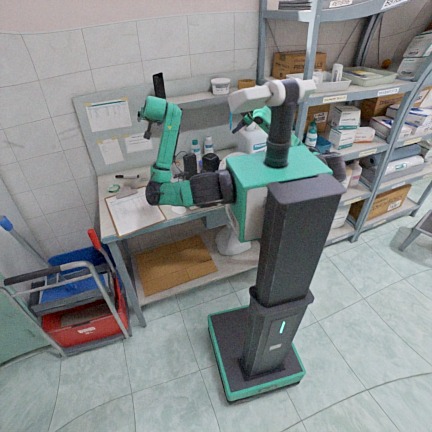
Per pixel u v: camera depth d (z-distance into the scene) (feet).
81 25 3.609
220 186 2.390
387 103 5.825
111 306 4.181
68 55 3.777
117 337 4.860
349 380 4.414
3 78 3.650
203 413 4.169
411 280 5.864
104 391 4.495
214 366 4.795
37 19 3.419
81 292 4.399
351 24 4.929
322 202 1.896
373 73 4.751
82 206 5.347
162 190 2.911
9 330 4.343
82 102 4.190
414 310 5.326
